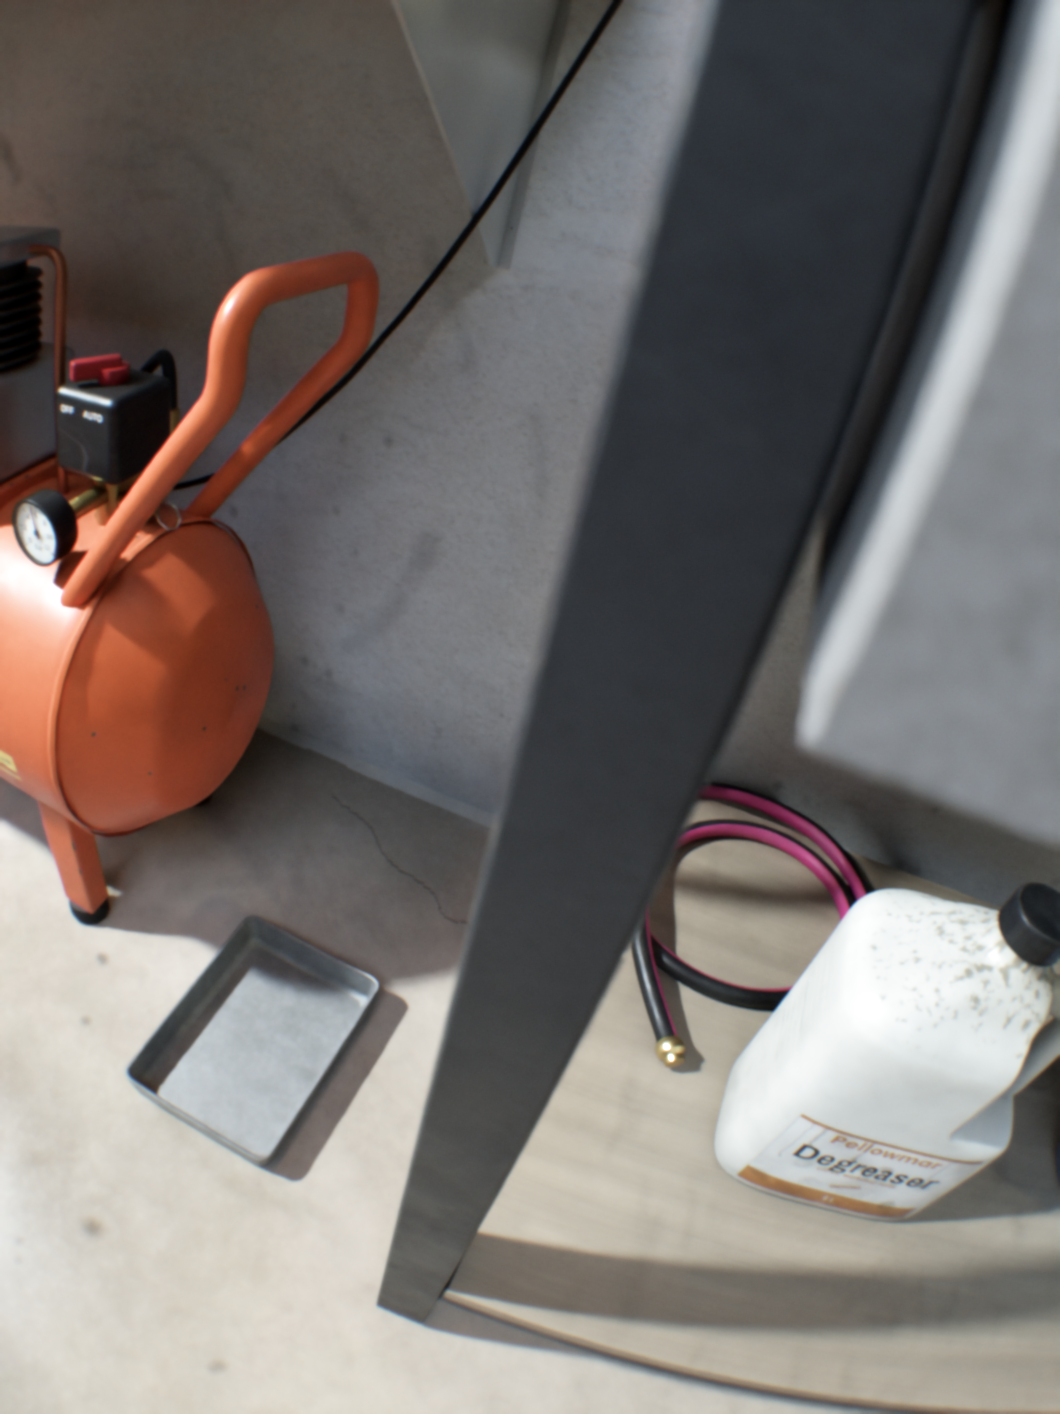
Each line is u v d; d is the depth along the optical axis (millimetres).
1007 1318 445
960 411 80
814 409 123
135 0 592
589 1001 217
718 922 733
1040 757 97
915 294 129
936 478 85
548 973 216
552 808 184
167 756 626
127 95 660
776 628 776
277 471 860
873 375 161
